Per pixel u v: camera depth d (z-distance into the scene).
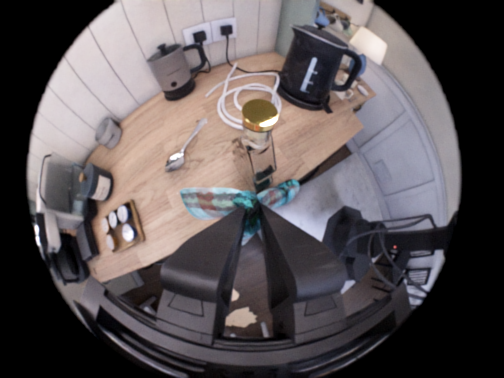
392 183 0.852
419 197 0.500
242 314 0.880
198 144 0.313
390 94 0.497
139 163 0.302
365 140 1.028
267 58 0.415
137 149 0.313
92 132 0.265
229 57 0.388
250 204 0.089
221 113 0.327
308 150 0.310
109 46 0.098
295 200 0.411
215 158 0.304
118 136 0.315
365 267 0.289
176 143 0.314
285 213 0.401
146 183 0.289
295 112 0.338
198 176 0.294
